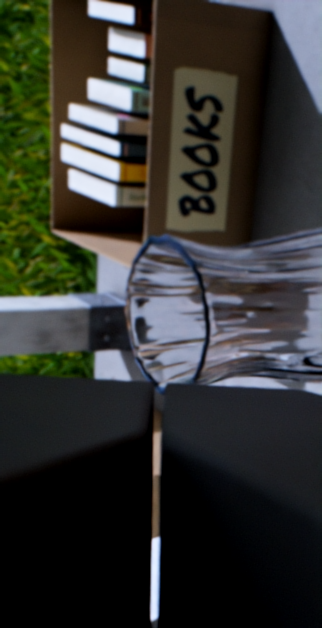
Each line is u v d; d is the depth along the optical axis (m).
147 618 0.076
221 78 1.736
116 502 0.060
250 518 0.052
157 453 2.043
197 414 0.069
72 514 0.055
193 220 1.812
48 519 0.053
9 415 0.064
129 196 1.797
